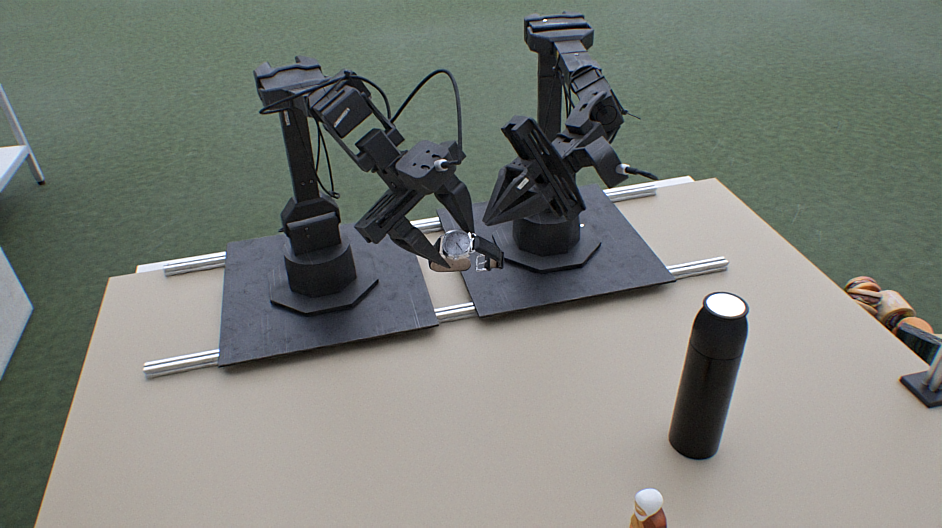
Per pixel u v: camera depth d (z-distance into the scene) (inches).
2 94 131.06
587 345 46.79
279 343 46.90
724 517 35.96
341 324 48.18
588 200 59.94
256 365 46.77
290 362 46.84
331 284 49.92
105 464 40.68
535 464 39.15
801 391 42.63
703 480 37.81
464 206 31.64
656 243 56.03
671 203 60.83
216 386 45.36
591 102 33.71
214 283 54.53
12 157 132.75
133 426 42.94
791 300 49.56
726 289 50.89
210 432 42.23
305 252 49.74
